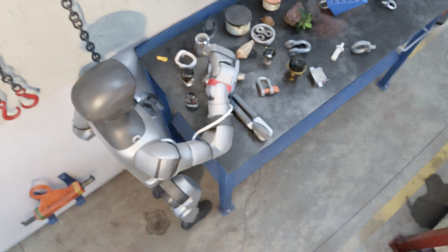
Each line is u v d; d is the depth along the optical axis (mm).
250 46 1250
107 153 1674
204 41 1258
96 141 1523
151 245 1782
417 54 2309
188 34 1299
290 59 1156
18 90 866
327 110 1764
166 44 1280
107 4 922
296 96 1192
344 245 1784
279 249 1779
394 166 1969
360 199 1889
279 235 1809
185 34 1299
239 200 1887
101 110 676
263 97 1189
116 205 1868
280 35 1301
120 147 815
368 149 2013
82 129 999
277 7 1335
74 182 1541
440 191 1902
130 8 991
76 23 902
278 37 1296
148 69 1234
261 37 1283
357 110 2121
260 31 1285
